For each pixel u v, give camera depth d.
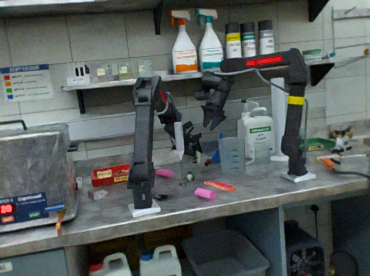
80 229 1.001
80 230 0.994
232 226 1.663
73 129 1.514
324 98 1.759
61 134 1.009
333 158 1.411
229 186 1.203
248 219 1.446
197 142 1.441
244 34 1.538
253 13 1.651
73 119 1.533
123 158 1.598
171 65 1.602
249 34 1.532
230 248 1.529
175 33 1.585
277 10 1.675
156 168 1.584
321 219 1.897
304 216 1.872
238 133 1.641
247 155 1.582
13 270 0.984
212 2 1.530
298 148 1.223
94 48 1.519
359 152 1.513
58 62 1.495
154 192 1.225
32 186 1.011
